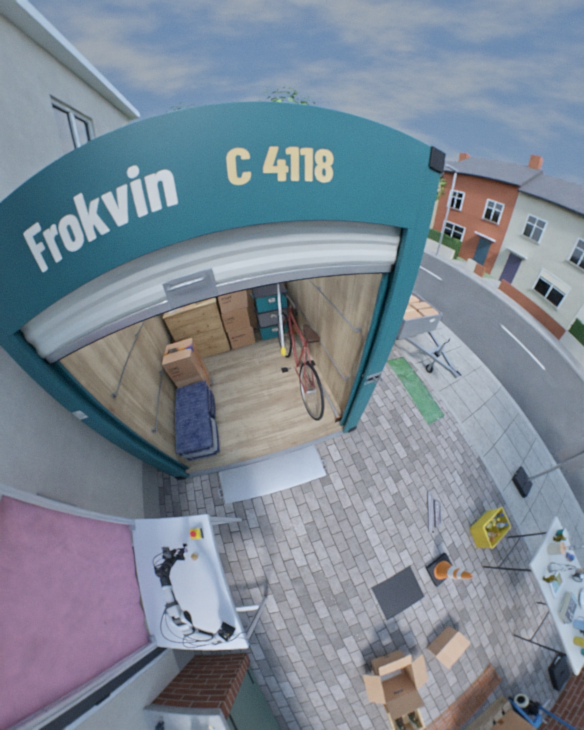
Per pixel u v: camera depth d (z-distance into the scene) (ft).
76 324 1.535
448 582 2.970
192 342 7.350
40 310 0.978
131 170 0.752
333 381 7.816
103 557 1.382
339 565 4.078
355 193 1.648
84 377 2.574
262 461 6.434
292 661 1.710
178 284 1.931
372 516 5.115
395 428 7.261
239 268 2.129
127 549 2.028
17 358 0.983
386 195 1.715
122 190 0.838
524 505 3.878
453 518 4.541
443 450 6.411
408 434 7.046
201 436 5.957
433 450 6.471
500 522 3.616
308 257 2.321
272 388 8.549
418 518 4.830
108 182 0.709
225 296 8.004
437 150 1.191
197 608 1.641
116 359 3.910
